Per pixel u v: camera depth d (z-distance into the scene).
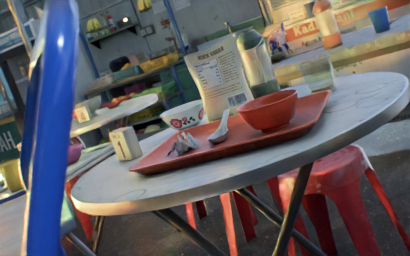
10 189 1.523
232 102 1.411
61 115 0.303
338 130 0.950
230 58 1.400
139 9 5.159
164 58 5.007
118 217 3.696
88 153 1.756
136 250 2.948
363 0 3.748
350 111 1.056
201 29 7.248
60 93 0.302
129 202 0.977
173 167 1.086
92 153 1.726
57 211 0.306
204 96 1.424
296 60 2.261
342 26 4.010
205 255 2.560
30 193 0.305
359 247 1.685
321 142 0.914
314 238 2.333
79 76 5.604
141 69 5.306
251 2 6.816
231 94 1.407
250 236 2.552
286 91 1.155
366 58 2.111
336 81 1.438
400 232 1.937
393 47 2.051
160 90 4.787
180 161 1.068
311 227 2.454
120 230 3.396
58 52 0.306
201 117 1.499
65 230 1.783
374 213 2.369
